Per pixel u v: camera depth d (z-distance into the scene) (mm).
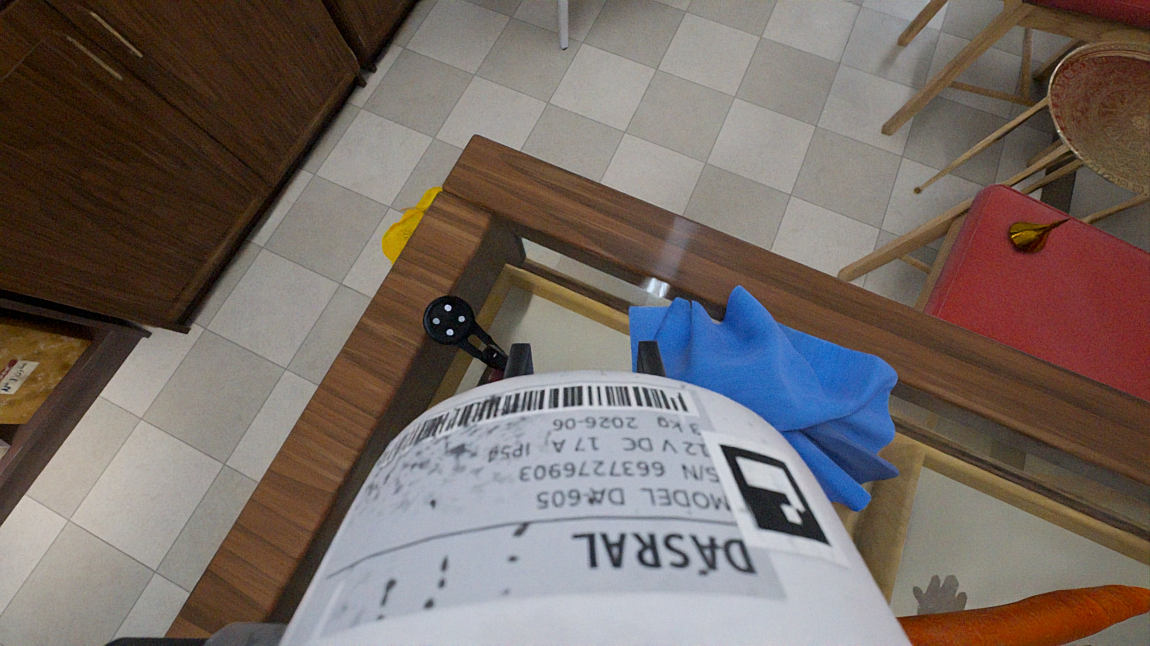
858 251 1277
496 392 58
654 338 262
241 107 1081
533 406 53
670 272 282
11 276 821
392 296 279
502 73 1465
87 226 893
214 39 965
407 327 274
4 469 1039
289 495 248
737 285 279
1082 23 974
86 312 1111
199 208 1089
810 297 277
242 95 1072
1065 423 254
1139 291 729
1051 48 1470
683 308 266
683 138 1388
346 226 1315
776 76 1451
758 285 279
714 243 287
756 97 1428
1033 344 705
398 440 61
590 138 1392
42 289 871
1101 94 864
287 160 1271
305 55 1183
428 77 1463
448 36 1510
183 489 1116
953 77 1157
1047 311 727
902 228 1296
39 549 1082
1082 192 1193
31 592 1056
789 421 214
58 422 1118
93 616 1041
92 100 820
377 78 1464
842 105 1417
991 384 261
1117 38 978
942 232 921
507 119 1414
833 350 266
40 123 770
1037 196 1320
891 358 266
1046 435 253
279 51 1112
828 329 271
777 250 1280
